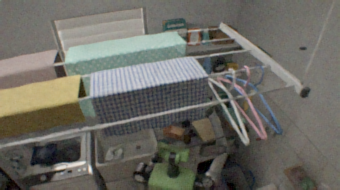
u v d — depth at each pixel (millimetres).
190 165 2304
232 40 1900
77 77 576
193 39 1843
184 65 616
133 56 714
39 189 1702
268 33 1616
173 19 1755
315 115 1309
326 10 1078
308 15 1206
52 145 1934
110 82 553
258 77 1871
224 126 2229
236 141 2471
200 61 2182
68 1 1479
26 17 1448
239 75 2140
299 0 1244
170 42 746
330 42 1100
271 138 1829
